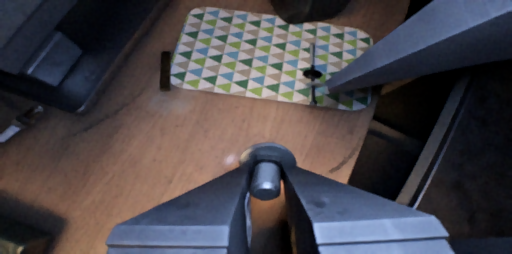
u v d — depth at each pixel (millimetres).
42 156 278
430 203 305
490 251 81
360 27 345
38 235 242
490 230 302
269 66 318
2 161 274
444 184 312
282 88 312
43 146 281
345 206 61
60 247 257
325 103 311
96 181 276
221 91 307
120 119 294
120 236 52
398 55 89
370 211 56
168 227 53
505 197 313
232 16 333
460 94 367
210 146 293
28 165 275
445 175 315
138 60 313
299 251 78
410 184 342
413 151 985
